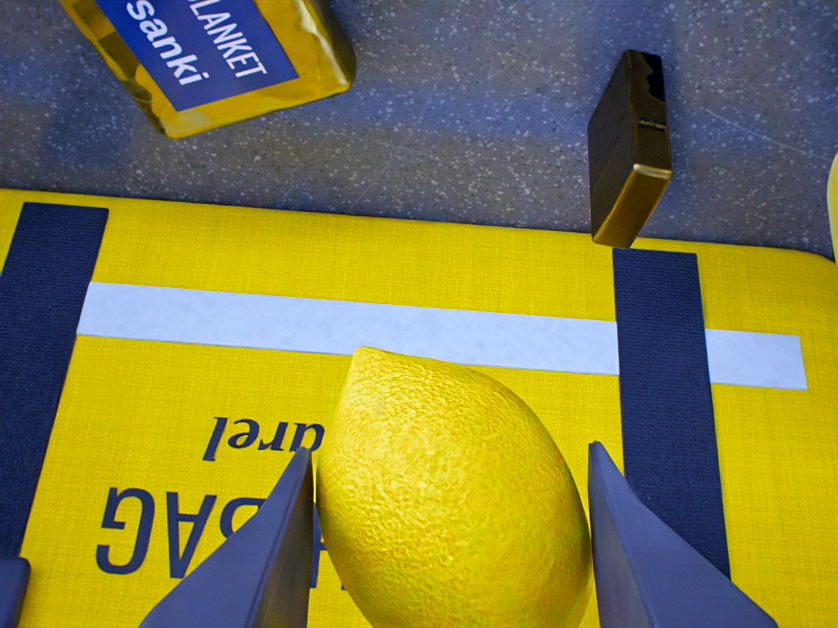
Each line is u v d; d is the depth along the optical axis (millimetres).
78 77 430
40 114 446
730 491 412
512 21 400
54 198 472
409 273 459
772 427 428
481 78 420
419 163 455
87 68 427
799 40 400
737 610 219
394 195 469
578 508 278
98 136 453
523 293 457
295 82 399
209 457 409
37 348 429
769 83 415
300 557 268
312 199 474
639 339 444
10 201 470
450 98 428
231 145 453
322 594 383
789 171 447
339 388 428
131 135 451
